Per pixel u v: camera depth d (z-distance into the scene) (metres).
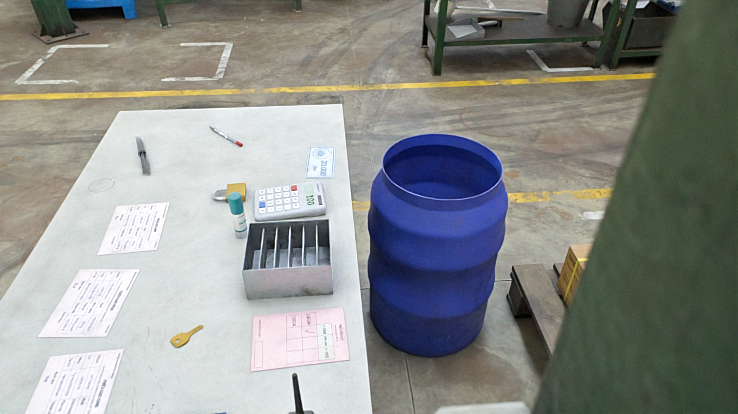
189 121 1.369
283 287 0.871
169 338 0.820
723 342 0.126
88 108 3.010
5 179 2.453
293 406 0.729
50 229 1.026
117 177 1.166
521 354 1.691
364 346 0.808
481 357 1.681
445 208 1.335
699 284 0.132
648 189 0.151
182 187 1.137
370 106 3.051
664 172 0.143
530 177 2.481
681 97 0.135
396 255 1.443
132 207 1.080
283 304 0.875
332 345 0.808
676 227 0.140
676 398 0.144
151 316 0.855
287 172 1.184
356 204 2.312
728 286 0.123
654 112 0.146
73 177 2.468
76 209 1.076
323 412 0.722
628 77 3.362
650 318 0.153
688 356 0.138
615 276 0.171
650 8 3.593
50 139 2.737
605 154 2.641
